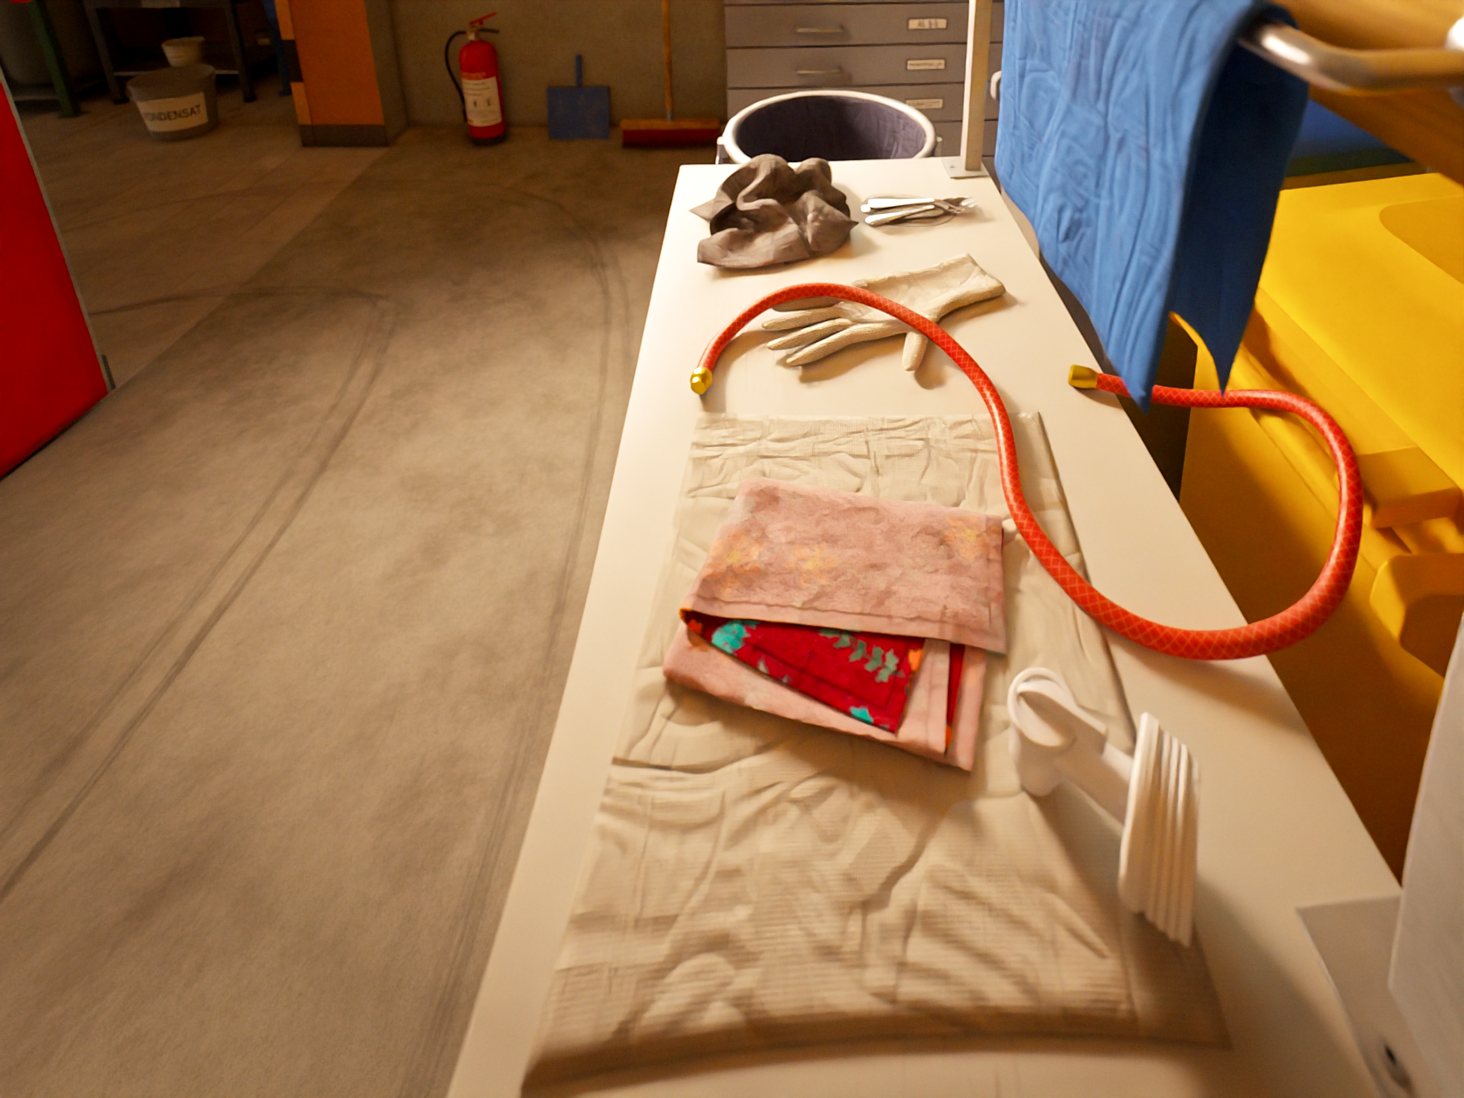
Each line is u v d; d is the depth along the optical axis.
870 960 0.309
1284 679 0.669
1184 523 0.511
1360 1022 0.307
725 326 0.712
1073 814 0.350
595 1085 0.289
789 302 0.756
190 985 0.830
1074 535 0.503
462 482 1.371
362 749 0.973
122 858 0.914
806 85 2.310
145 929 0.866
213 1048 0.797
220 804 0.940
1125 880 0.307
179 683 1.054
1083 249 0.397
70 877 0.908
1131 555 0.487
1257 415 0.578
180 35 3.443
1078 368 0.655
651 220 2.414
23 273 1.361
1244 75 0.326
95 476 1.362
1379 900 0.334
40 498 1.329
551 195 2.529
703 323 0.737
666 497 0.529
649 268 2.153
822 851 0.336
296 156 2.664
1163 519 0.515
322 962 0.828
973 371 0.656
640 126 2.895
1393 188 0.823
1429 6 0.271
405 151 2.770
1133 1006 0.304
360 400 1.552
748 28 2.240
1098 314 0.374
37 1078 0.803
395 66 2.883
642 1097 0.287
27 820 0.955
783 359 0.691
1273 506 0.674
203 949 0.848
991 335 0.732
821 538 0.485
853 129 1.450
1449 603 0.419
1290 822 0.354
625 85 3.074
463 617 1.125
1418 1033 0.305
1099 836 0.344
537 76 3.014
